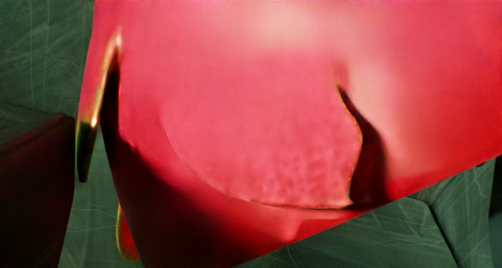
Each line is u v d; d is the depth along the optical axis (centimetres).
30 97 29.8
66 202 11.4
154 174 10.9
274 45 9.5
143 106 10.8
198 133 9.8
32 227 9.9
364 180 9.2
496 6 9.0
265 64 9.5
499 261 10.9
